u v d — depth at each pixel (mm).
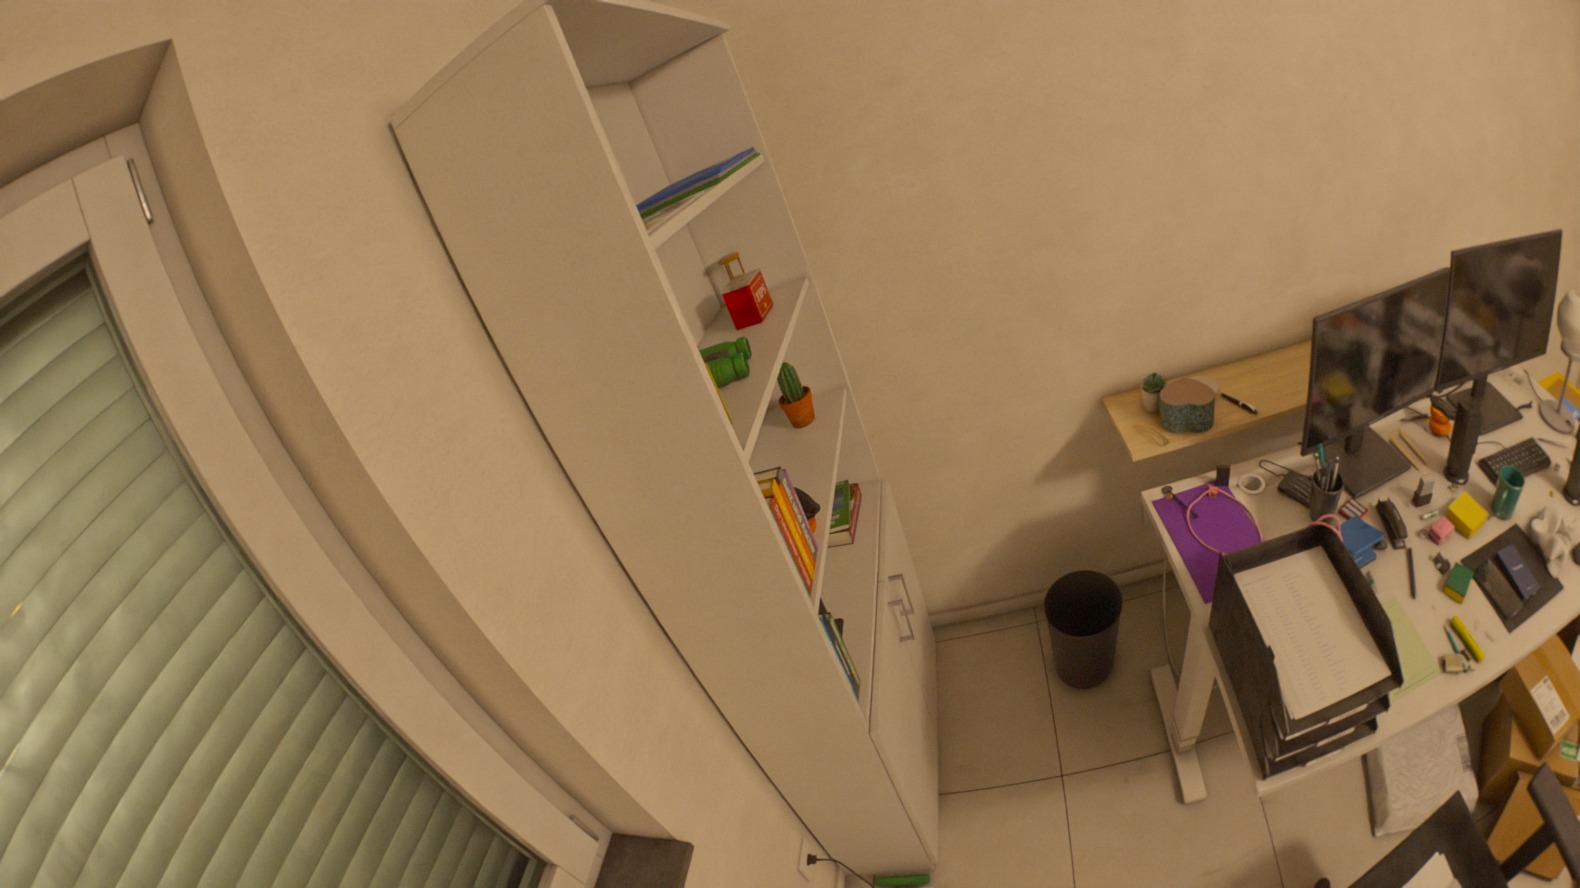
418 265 642
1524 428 663
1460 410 715
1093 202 1315
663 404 747
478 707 748
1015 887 1284
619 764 805
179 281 418
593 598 853
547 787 825
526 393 778
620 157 1143
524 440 785
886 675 1214
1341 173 1052
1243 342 1392
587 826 878
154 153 362
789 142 1394
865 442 1644
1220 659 887
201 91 339
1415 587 692
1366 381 869
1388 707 549
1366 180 1029
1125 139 1212
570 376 750
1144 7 1027
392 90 610
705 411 742
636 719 874
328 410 497
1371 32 808
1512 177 744
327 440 522
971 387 1656
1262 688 695
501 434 743
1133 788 1342
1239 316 1358
